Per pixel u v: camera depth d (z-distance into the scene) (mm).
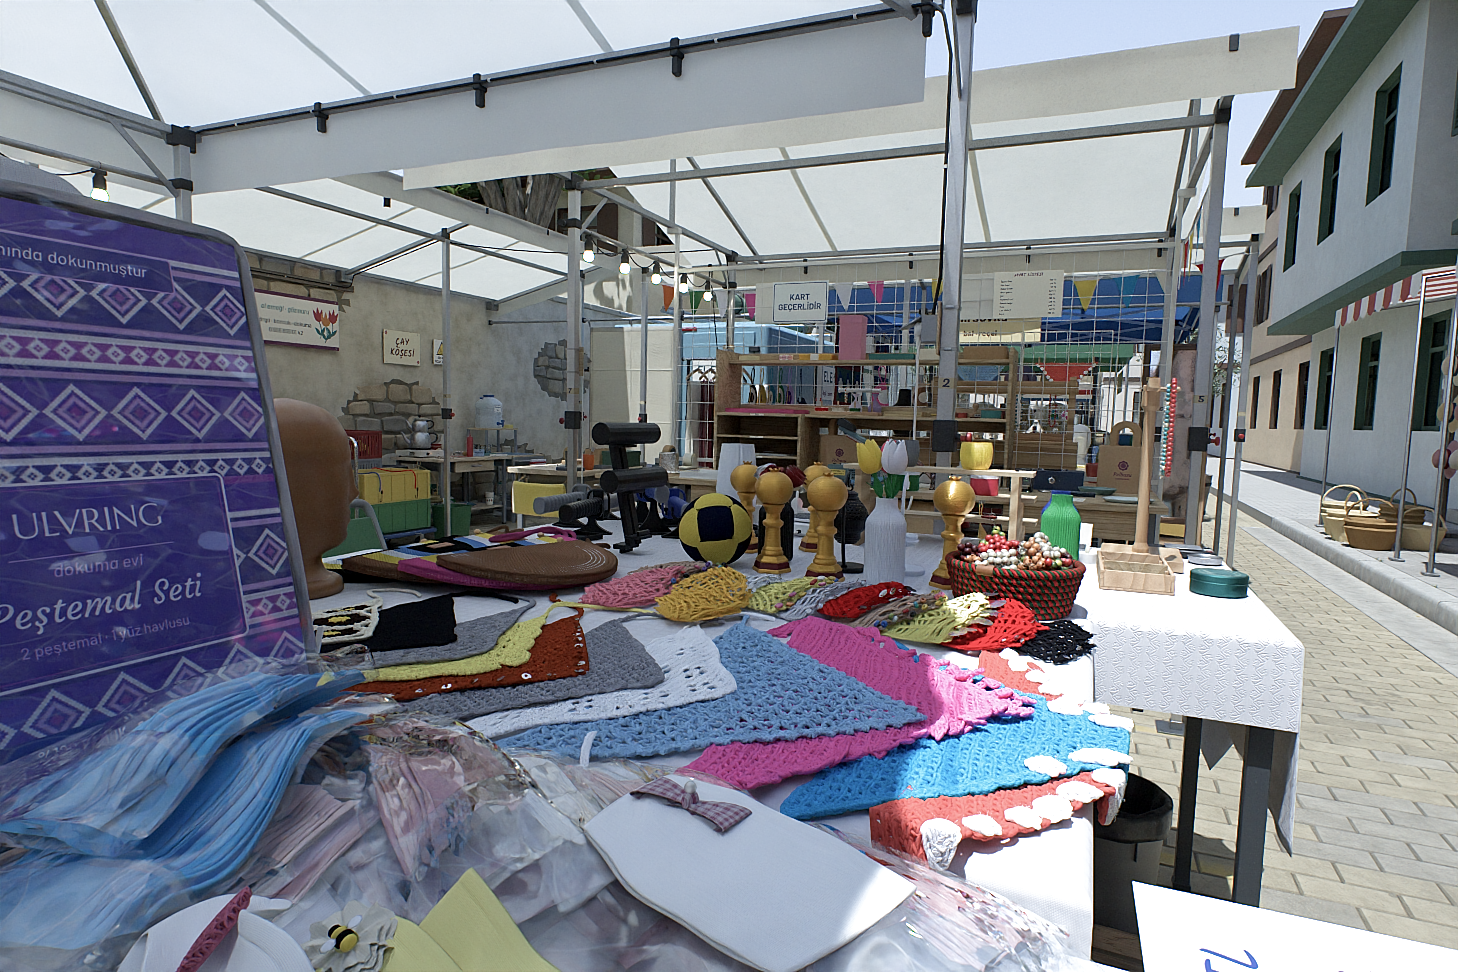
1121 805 1778
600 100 2480
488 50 2506
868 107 2159
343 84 2782
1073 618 1185
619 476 1538
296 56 2671
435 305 7303
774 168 3207
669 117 2394
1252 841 1158
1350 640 4054
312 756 613
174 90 2978
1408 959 432
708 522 1459
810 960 371
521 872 467
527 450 8635
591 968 406
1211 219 2627
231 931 392
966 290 3840
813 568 1396
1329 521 6884
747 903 398
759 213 5041
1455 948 1643
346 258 6169
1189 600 1332
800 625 1056
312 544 1184
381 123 2829
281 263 5910
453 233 6099
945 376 2021
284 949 349
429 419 7331
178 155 3098
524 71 2539
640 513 2073
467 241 6300
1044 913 501
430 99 2739
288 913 450
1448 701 3165
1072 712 755
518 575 1209
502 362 8179
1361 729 2844
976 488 1802
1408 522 6736
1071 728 711
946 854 504
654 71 2402
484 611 1135
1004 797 600
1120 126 2716
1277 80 2185
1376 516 6687
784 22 2197
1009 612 1083
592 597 1226
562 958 413
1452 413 6961
